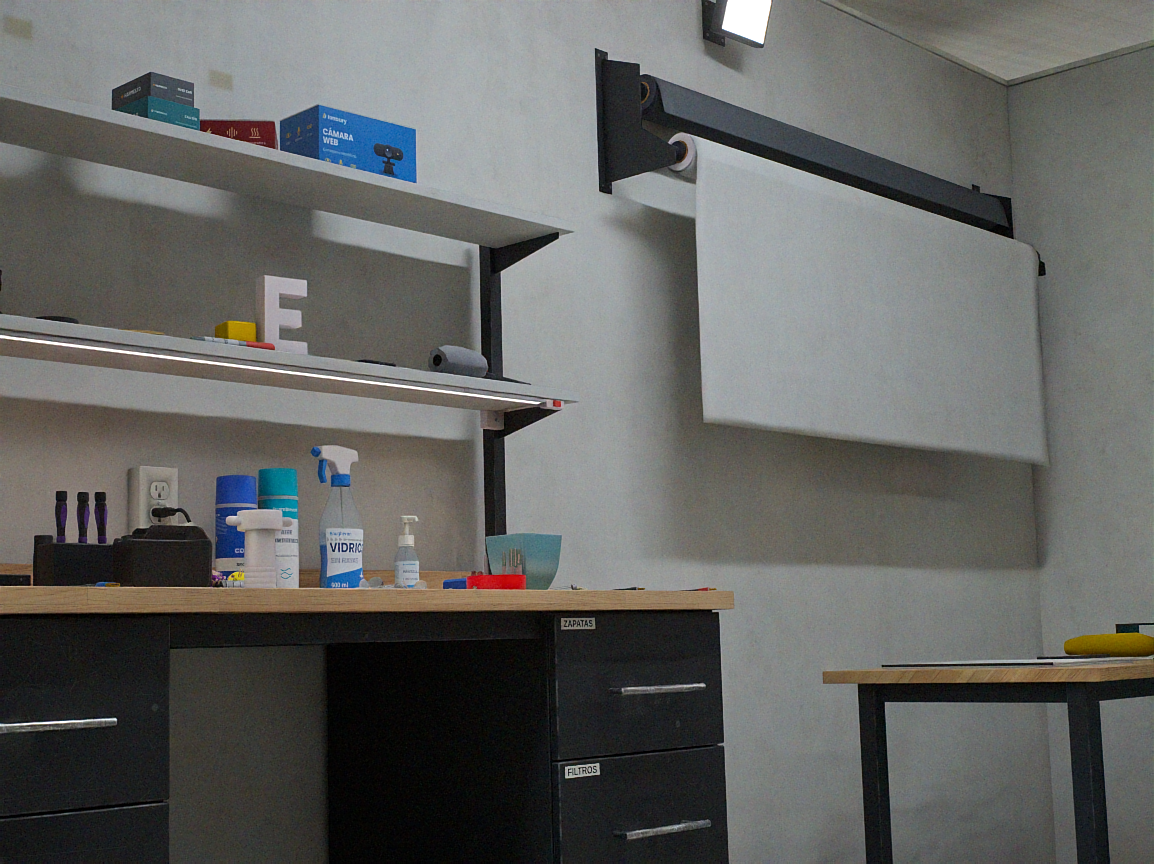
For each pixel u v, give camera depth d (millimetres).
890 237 3950
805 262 3684
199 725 2637
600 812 2470
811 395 3645
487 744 2520
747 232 3534
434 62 3185
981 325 4240
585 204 3464
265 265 2834
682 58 3766
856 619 4031
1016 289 4396
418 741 2630
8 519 2436
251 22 2870
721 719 2704
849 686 3978
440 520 3066
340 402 2922
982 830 4355
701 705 2670
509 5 3360
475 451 3151
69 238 2562
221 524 2573
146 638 1937
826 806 3855
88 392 2557
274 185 2679
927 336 4036
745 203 3535
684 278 3682
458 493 3107
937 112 4600
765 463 3828
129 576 2059
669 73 3725
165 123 2407
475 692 2547
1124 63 4668
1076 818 2989
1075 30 5158
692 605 2638
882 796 3289
